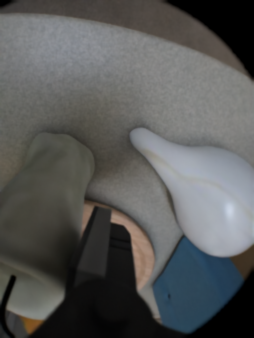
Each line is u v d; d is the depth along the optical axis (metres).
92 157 0.141
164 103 0.128
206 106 0.128
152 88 0.123
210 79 0.119
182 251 0.182
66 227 0.059
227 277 0.130
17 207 0.054
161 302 0.199
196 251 0.162
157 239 0.192
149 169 0.153
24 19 0.101
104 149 0.144
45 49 0.111
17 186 0.068
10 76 0.118
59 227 0.057
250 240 0.098
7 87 0.122
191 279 0.157
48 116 0.132
